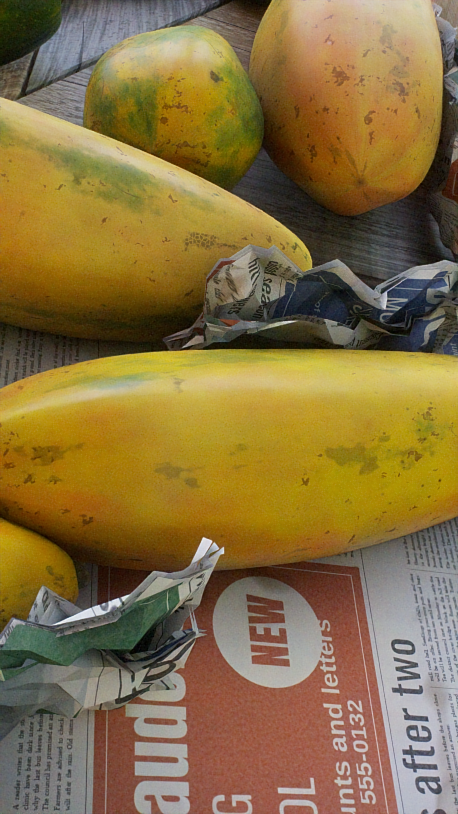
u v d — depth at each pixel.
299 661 0.382
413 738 0.379
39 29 0.542
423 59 0.489
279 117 0.502
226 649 0.373
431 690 0.396
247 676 0.369
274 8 0.549
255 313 0.398
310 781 0.353
